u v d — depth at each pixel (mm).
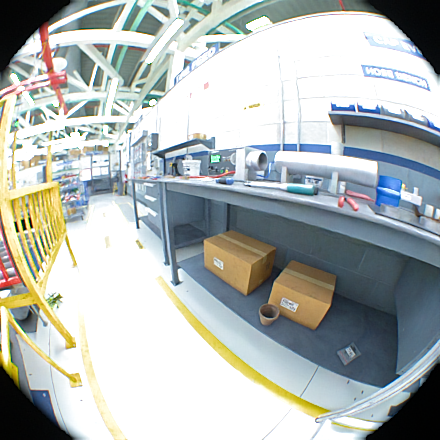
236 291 991
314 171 532
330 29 328
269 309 753
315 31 430
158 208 1457
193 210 1730
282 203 439
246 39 898
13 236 250
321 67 600
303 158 549
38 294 351
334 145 569
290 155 593
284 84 875
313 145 885
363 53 285
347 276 833
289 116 949
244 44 944
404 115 247
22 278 280
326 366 386
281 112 964
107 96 2436
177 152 2273
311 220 379
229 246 1086
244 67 1066
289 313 724
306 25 438
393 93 289
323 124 782
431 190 272
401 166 439
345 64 452
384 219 202
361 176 386
